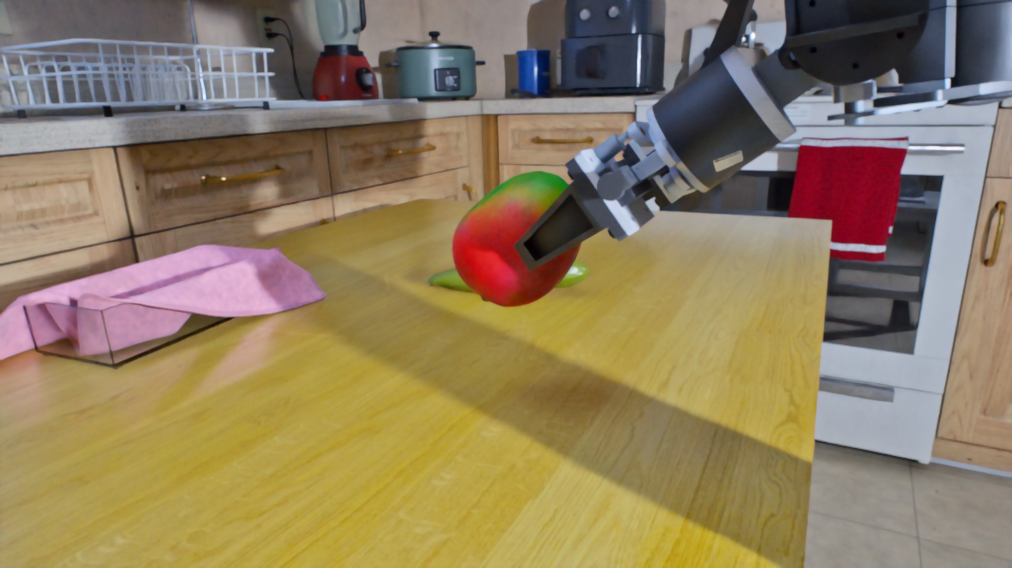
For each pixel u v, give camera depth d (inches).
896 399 61.29
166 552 12.31
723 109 12.35
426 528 12.76
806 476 14.07
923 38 12.64
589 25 76.21
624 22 74.24
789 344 21.21
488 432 16.30
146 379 20.05
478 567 11.67
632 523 12.72
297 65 81.55
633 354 20.80
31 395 19.18
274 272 26.25
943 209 55.13
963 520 55.93
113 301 20.11
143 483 14.56
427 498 13.71
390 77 96.49
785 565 11.49
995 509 57.22
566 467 14.68
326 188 55.15
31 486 14.58
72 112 58.27
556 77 88.87
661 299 26.12
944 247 55.85
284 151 50.70
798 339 21.61
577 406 17.49
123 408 18.18
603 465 14.71
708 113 12.49
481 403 17.83
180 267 26.16
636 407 17.34
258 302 25.26
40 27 55.95
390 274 31.00
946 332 57.53
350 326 24.13
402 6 98.25
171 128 41.10
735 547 11.97
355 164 58.35
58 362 21.59
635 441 15.67
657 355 20.67
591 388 18.52
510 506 13.36
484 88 100.79
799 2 11.66
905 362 59.77
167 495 14.09
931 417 60.27
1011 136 52.77
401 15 98.29
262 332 23.79
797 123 59.07
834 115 12.27
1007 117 52.56
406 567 11.72
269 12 76.60
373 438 16.18
